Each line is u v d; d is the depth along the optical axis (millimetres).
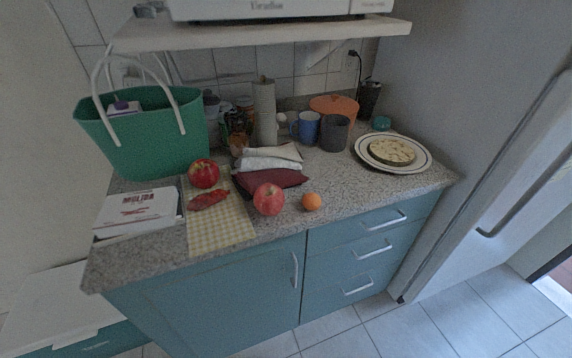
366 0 520
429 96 815
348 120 797
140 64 482
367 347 1155
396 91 946
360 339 1180
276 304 871
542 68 536
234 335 910
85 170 908
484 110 665
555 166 579
